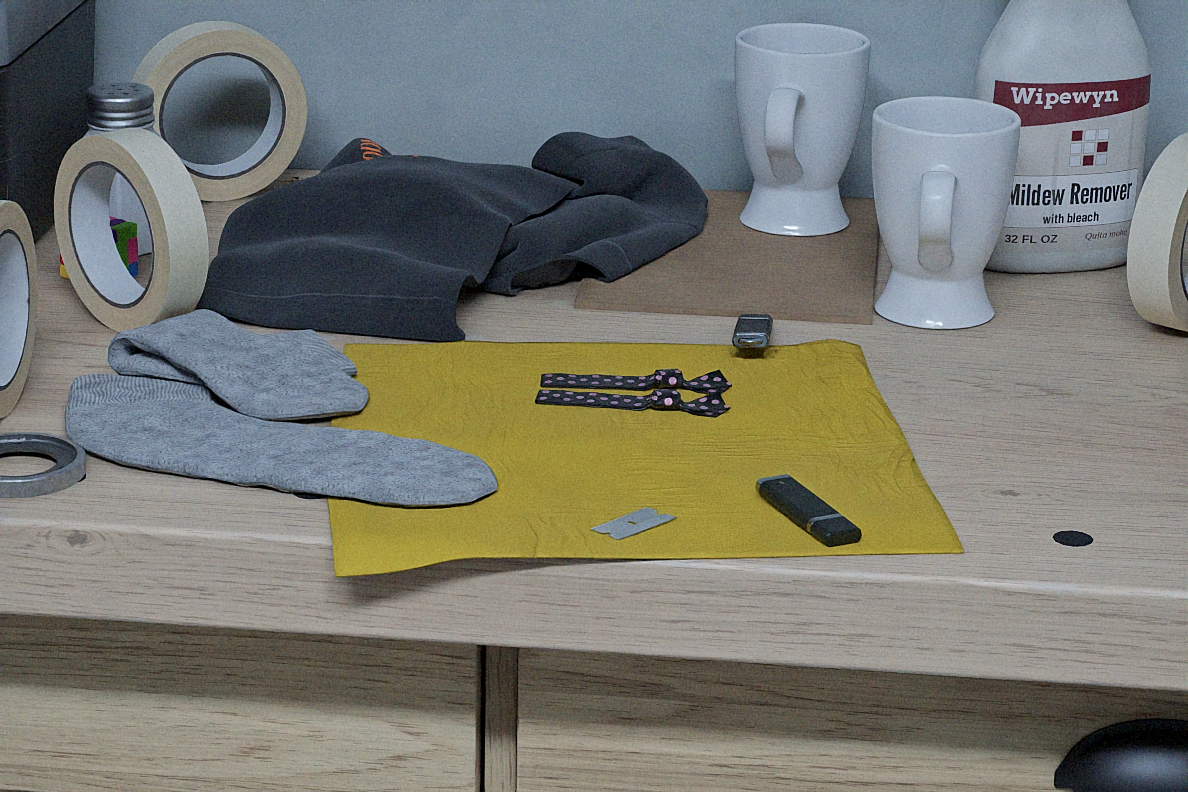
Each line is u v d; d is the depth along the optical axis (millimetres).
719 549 1384
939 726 1450
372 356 1619
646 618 1385
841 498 1446
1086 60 1740
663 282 1742
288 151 1892
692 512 1426
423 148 1962
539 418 1539
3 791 1535
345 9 1936
